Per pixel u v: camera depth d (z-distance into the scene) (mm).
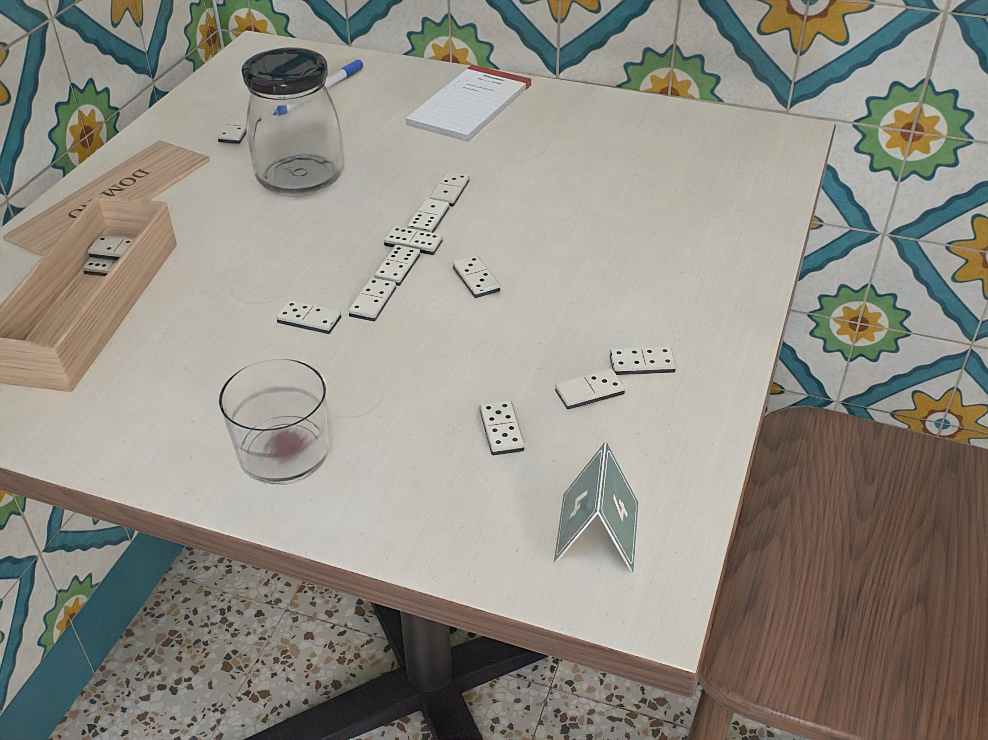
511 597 672
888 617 1005
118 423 792
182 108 1153
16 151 1127
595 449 768
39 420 795
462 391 815
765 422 1200
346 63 1230
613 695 1452
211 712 1438
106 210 947
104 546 1440
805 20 1183
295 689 1463
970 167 1225
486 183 1035
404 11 1334
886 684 952
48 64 1145
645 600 669
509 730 1415
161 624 1544
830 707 935
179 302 900
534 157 1071
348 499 734
